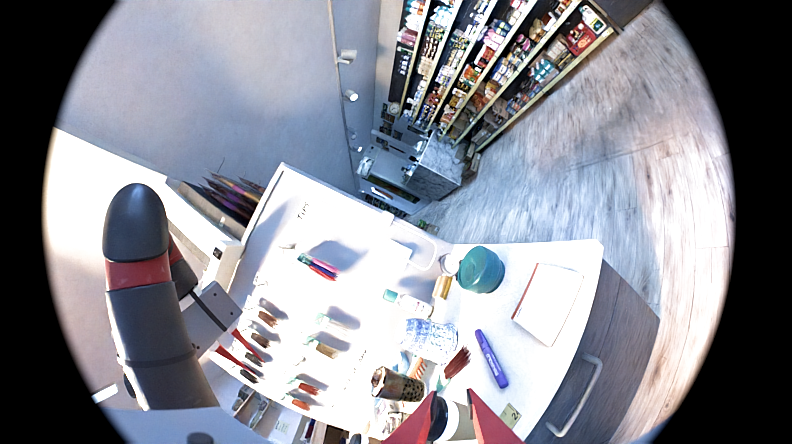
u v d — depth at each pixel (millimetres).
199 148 854
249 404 1641
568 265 201
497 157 2387
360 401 515
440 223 3722
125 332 62
